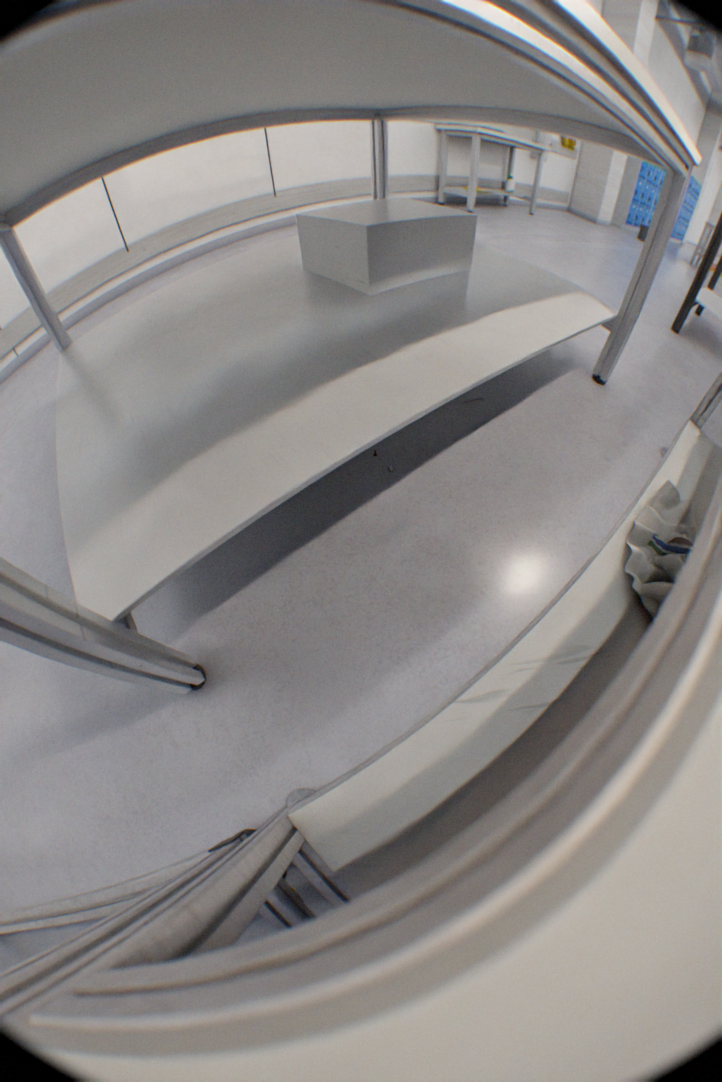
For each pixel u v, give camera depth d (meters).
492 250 0.827
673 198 0.303
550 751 0.331
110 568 0.367
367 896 0.059
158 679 0.413
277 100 0.357
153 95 0.145
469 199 1.861
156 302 0.745
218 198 1.349
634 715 0.058
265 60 0.140
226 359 0.545
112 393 0.540
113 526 0.395
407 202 0.633
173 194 1.164
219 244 1.623
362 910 0.053
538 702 0.361
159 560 0.370
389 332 0.557
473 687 0.377
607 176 1.951
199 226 1.429
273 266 0.770
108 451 0.462
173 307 0.703
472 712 0.363
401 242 0.559
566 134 0.358
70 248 1.017
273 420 0.461
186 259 1.573
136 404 0.511
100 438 0.480
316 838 0.299
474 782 0.324
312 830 0.304
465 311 0.598
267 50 0.115
